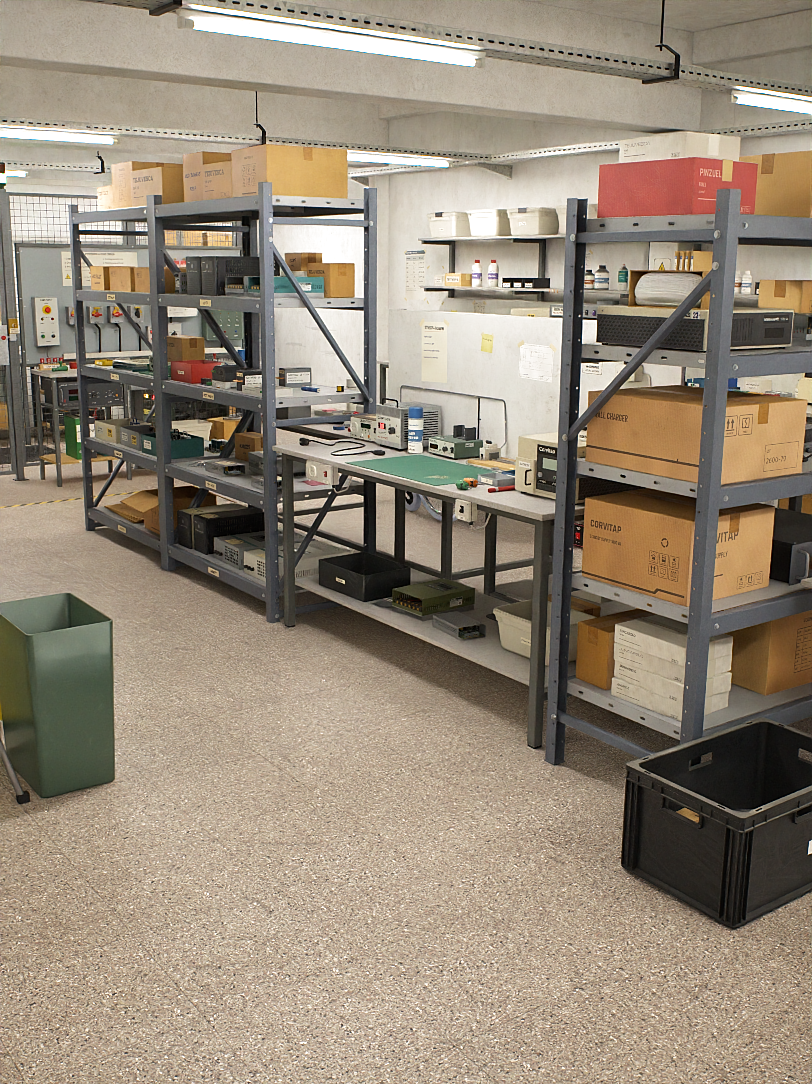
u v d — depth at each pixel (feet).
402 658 16.299
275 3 12.149
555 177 28.181
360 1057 8.029
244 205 16.920
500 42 13.970
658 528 11.416
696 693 11.011
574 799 11.991
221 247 31.523
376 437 17.132
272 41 18.458
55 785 11.930
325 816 11.582
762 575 11.911
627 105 23.157
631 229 11.132
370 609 16.123
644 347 10.996
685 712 11.144
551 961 9.169
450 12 20.304
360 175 33.053
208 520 19.944
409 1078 7.822
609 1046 8.158
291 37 12.554
